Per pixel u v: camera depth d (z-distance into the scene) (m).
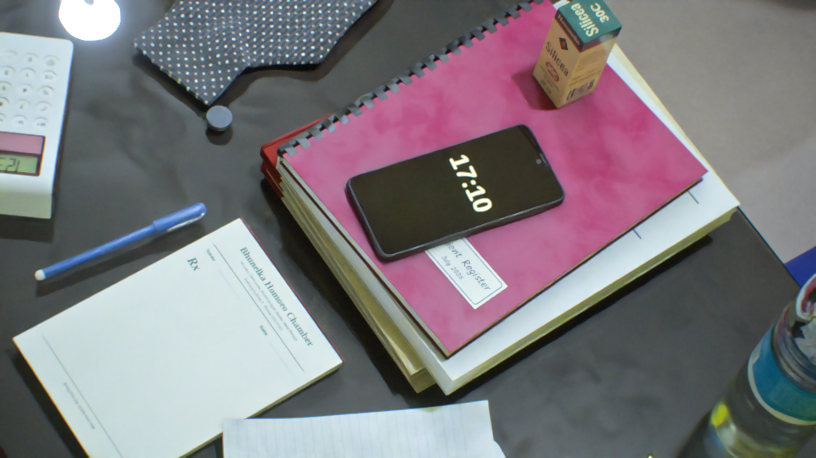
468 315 1.407
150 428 1.385
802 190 2.524
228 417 1.399
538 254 1.443
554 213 1.463
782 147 2.554
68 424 1.377
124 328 1.421
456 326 1.401
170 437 1.384
